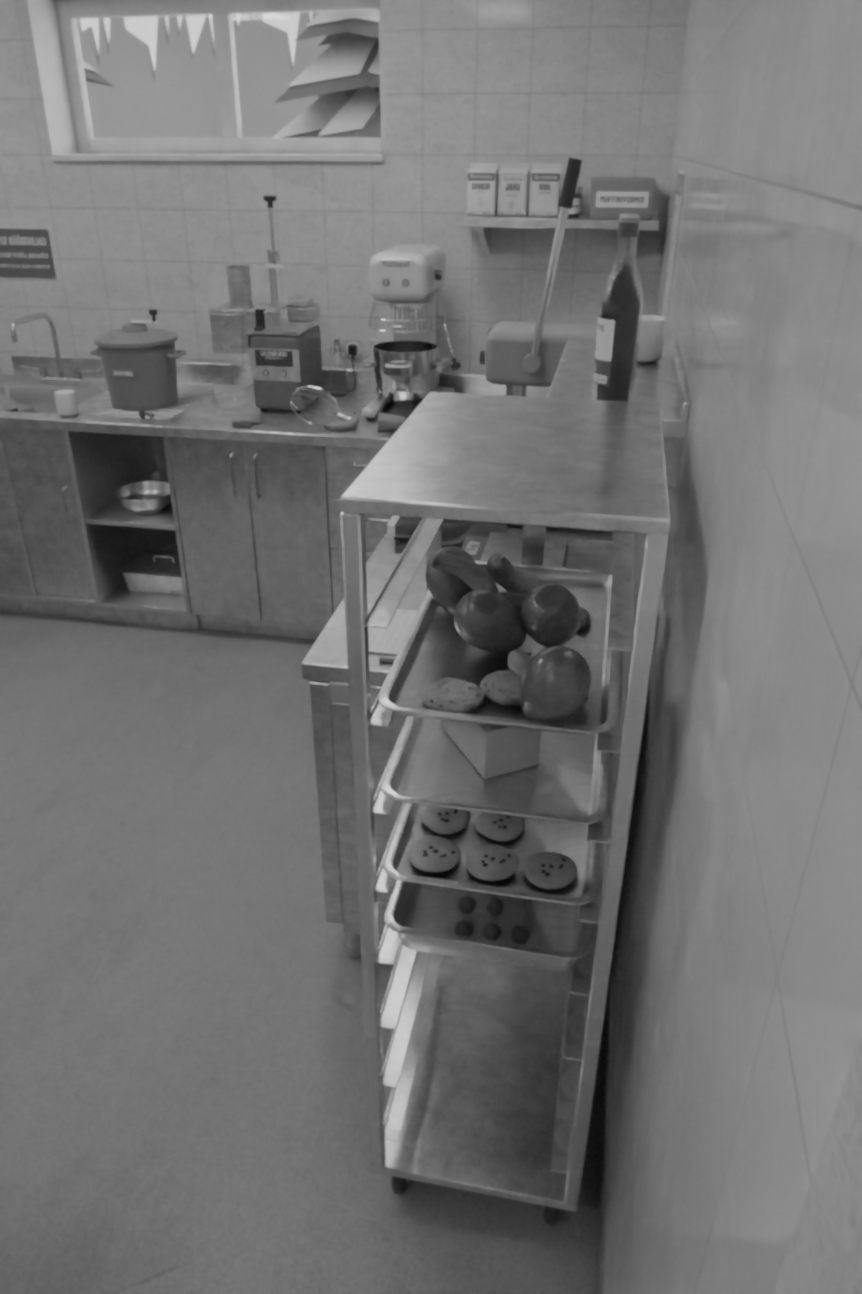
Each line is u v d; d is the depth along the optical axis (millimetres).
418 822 1540
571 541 2492
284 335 3497
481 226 3361
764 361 814
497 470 1200
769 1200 510
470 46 3327
